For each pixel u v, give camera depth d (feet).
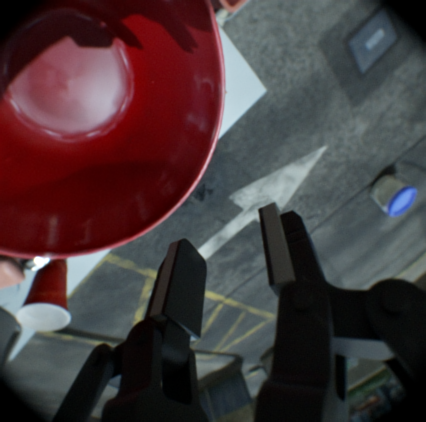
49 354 7.415
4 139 0.799
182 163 0.767
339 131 5.216
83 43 0.773
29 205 0.791
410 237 10.110
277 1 3.315
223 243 6.370
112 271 5.819
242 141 4.679
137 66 0.851
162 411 0.182
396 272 12.395
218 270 7.066
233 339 10.755
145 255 5.810
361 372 18.744
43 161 0.894
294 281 0.202
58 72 0.802
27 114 0.850
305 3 3.417
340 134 5.277
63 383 9.172
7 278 1.207
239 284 7.891
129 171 0.919
